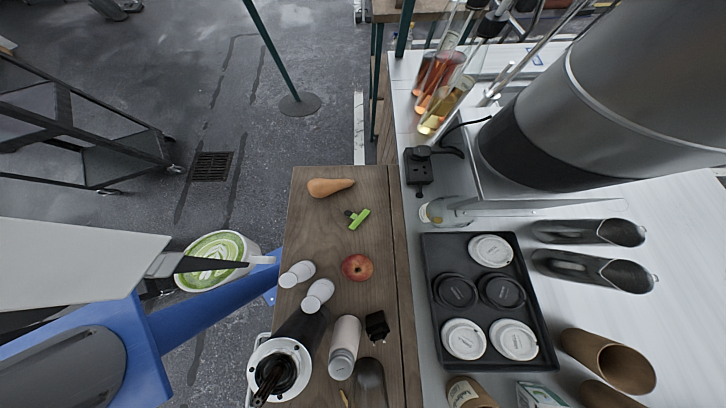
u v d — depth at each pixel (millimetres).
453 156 452
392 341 323
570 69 172
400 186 429
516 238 357
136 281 116
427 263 347
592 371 270
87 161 1352
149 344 351
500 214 393
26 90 963
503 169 278
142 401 320
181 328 474
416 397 295
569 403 286
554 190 267
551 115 191
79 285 97
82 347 320
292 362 208
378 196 421
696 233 369
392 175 439
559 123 188
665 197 397
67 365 295
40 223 91
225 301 631
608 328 319
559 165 216
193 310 527
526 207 374
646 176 194
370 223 400
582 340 288
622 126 153
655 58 124
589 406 275
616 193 275
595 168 198
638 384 257
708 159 150
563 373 299
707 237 366
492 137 274
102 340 339
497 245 360
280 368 207
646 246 364
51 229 93
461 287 336
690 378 292
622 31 137
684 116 129
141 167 1317
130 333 357
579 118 172
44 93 950
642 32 127
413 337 324
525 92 228
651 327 317
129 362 340
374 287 355
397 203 414
